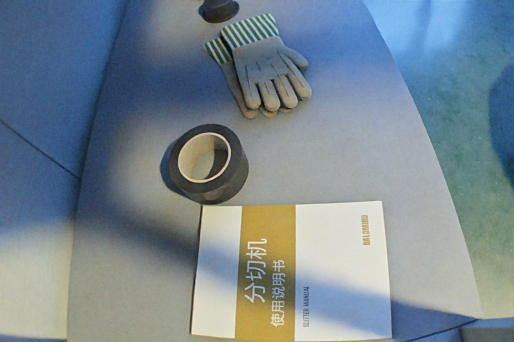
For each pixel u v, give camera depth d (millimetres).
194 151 494
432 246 382
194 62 628
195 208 469
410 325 339
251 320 369
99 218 487
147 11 771
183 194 484
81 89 641
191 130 481
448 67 764
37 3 494
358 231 403
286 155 488
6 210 386
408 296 358
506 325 226
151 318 395
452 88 730
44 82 516
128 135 563
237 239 426
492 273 506
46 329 399
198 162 508
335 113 511
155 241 452
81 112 633
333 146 482
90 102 673
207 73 605
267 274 396
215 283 400
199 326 374
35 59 492
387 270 371
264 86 530
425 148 453
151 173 513
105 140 568
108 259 448
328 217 420
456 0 898
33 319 379
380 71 539
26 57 467
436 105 713
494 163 614
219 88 579
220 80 589
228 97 565
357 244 395
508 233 535
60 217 513
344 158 469
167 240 450
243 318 372
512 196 570
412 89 748
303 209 432
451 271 360
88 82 672
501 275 500
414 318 342
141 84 626
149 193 495
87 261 451
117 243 460
